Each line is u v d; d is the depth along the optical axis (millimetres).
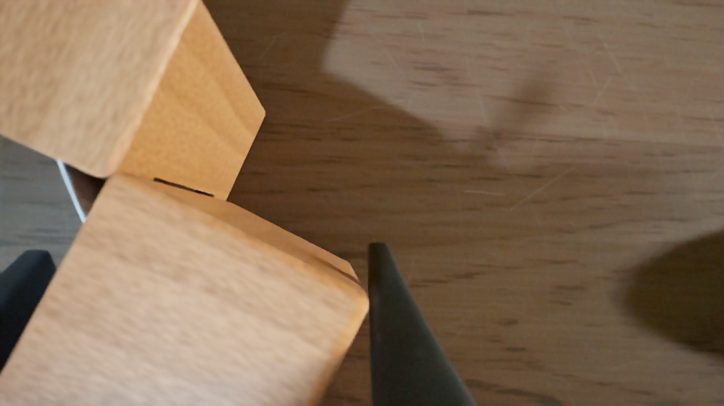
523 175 184
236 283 86
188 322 85
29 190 172
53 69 86
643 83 189
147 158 97
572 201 185
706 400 185
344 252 178
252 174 178
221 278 86
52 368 84
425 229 181
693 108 189
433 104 183
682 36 190
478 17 186
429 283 180
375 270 104
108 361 84
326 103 180
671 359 184
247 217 135
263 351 86
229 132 143
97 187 107
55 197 173
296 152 179
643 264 185
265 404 86
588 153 186
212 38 102
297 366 86
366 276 179
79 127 86
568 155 185
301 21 181
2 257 171
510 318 181
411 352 87
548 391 181
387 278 102
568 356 182
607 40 188
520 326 181
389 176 181
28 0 86
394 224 180
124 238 85
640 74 189
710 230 188
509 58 186
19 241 171
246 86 140
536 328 182
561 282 183
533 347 181
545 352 182
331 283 88
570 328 183
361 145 181
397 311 95
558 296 183
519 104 185
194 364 85
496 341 181
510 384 180
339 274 102
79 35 86
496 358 180
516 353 181
